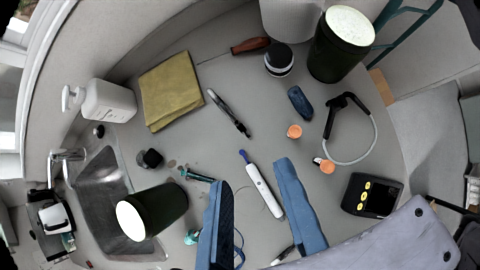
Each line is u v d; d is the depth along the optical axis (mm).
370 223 243
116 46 246
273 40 286
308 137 272
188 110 297
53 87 182
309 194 268
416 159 939
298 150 274
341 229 254
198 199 302
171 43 323
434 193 853
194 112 308
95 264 405
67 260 483
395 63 592
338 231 255
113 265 367
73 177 404
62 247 376
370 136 251
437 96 871
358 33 130
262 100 287
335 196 260
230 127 295
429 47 310
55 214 327
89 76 257
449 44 186
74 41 152
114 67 287
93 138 368
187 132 309
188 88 298
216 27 307
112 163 483
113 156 439
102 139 357
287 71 256
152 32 269
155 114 307
